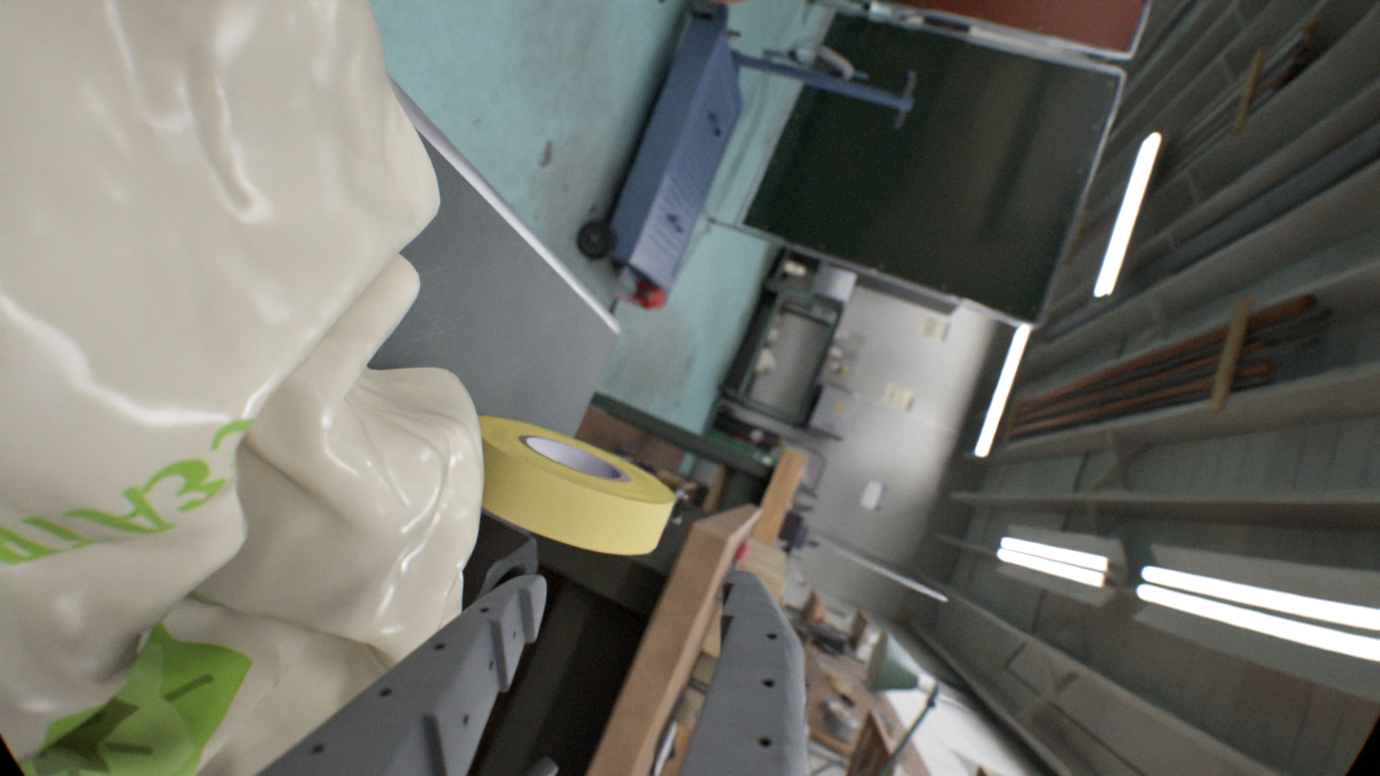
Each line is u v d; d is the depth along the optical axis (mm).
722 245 3622
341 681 146
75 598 80
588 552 472
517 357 239
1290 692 1817
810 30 3674
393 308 133
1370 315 2060
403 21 984
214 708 102
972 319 5804
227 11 77
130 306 68
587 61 1532
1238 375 2288
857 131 3061
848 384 5819
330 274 95
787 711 75
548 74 1401
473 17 1121
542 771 243
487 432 203
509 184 1420
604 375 2534
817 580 5459
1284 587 1682
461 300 190
